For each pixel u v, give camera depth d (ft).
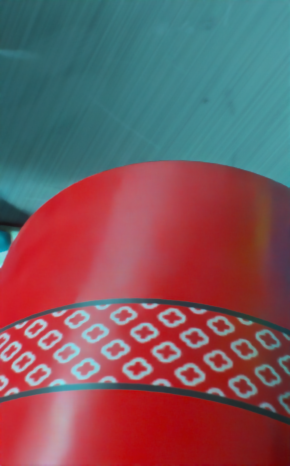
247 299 0.337
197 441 0.269
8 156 0.876
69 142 0.865
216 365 0.301
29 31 0.720
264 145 0.906
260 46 0.767
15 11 0.698
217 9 0.720
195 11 0.719
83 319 0.327
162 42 0.749
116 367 0.298
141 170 0.425
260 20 0.737
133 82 0.792
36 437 0.277
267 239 0.379
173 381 0.291
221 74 0.795
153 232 0.372
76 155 0.886
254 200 0.404
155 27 0.731
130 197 0.403
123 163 0.908
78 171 0.913
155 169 0.423
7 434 0.285
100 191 0.420
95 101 0.811
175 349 0.305
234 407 0.285
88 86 0.791
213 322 0.321
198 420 0.277
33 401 0.294
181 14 0.721
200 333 0.314
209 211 0.387
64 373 0.302
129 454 0.263
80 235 0.388
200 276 0.344
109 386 0.290
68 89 0.792
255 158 0.926
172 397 0.284
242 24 0.739
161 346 0.306
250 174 0.425
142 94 0.809
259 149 0.911
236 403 0.287
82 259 0.368
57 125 0.838
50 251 0.391
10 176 0.908
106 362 0.301
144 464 0.259
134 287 0.338
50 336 0.325
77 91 0.796
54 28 0.720
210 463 0.262
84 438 0.271
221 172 0.420
